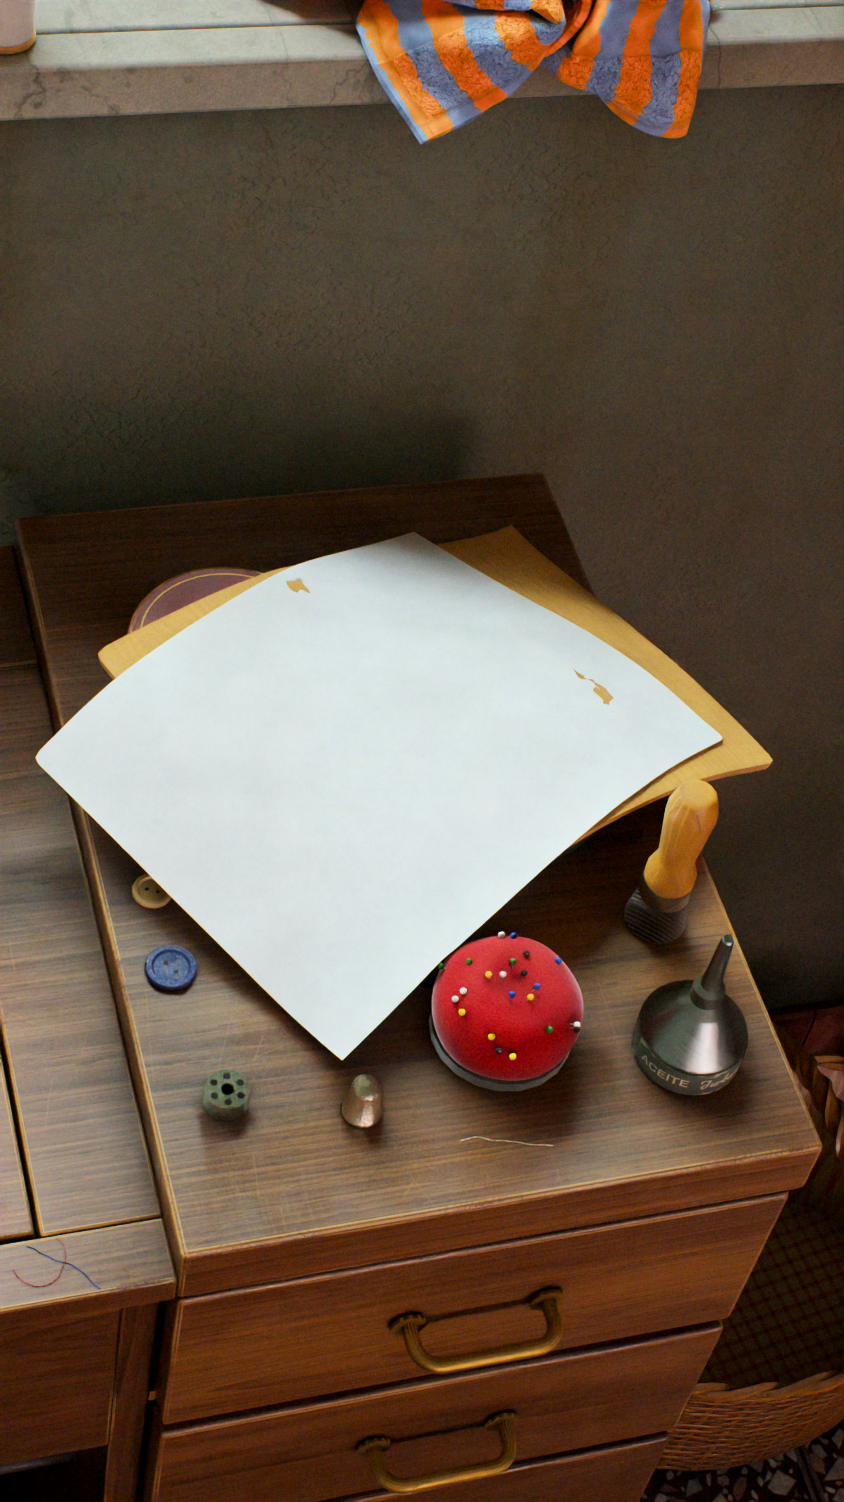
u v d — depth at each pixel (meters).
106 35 1.169
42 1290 1.058
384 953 1.142
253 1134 1.098
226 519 1.343
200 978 1.148
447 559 1.318
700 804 1.129
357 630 1.235
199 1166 1.084
